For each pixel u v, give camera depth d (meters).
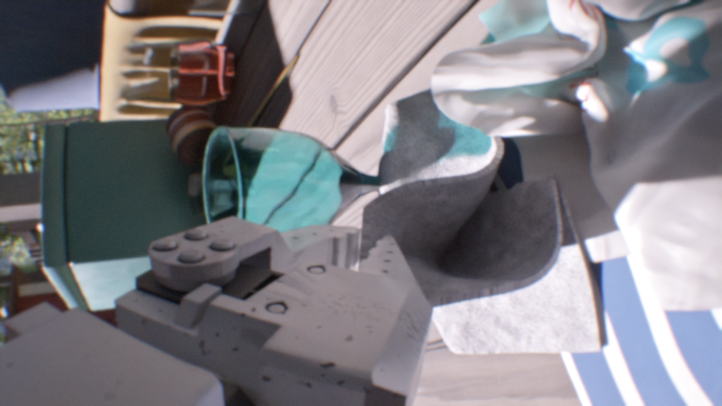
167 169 0.717
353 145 0.363
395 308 0.081
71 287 0.666
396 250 0.139
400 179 0.269
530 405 0.227
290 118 0.461
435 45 0.282
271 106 0.503
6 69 0.841
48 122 2.938
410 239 0.215
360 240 0.165
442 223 0.218
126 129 0.699
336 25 0.368
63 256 0.558
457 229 0.233
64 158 0.617
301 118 0.439
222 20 0.729
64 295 0.699
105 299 0.819
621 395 0.174
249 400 0.062
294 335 0.069
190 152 0.654
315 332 0.070
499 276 0.191
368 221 0.172
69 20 0.859
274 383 0.064
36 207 1.067
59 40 0.869
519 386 0.234
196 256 0.085
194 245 0.094
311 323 0.073
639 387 0.165
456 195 0.194
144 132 0.717
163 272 0.084
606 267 0.184
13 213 1.041
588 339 0.189
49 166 0.591
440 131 0.262
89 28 0.901
